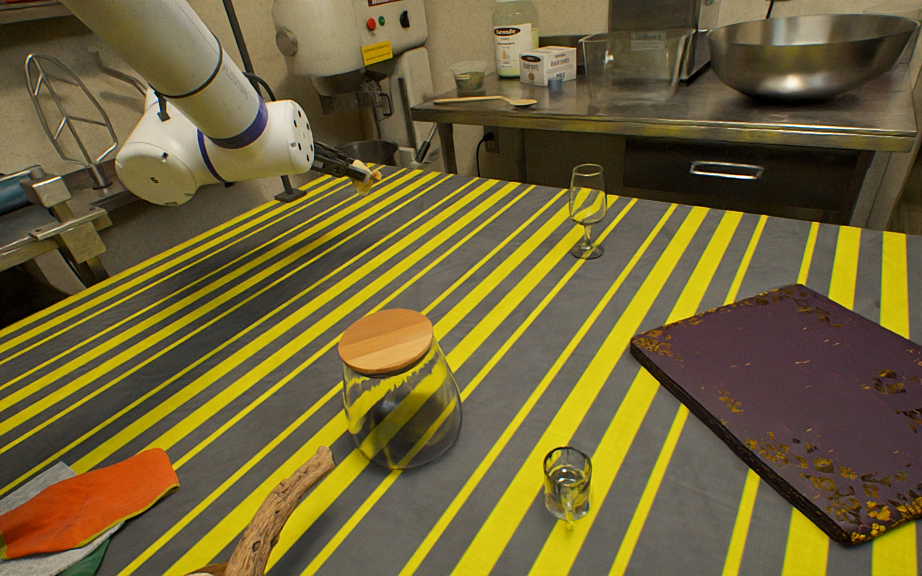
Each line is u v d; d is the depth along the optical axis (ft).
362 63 5.819
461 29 6.561
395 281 2.945
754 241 2.852
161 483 1.871
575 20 5.720
